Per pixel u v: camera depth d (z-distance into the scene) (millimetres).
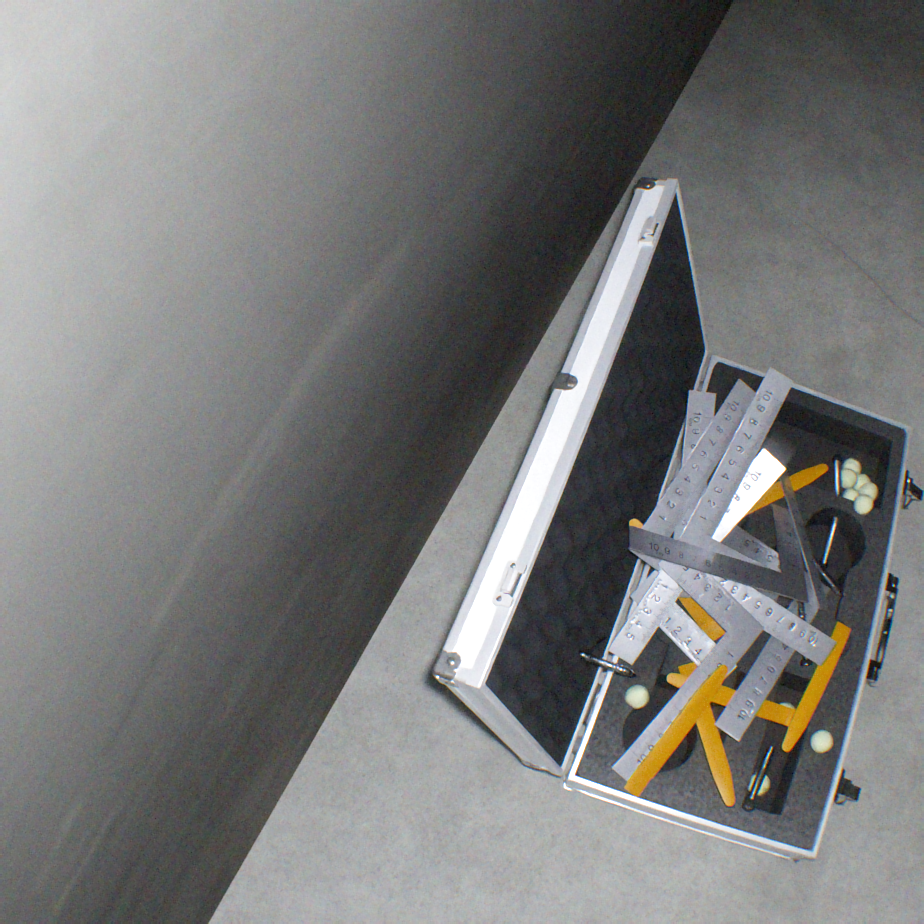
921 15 1256
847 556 789
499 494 849
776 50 1182
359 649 764
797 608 722
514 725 554
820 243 992
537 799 715
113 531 343
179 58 260
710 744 661
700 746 676
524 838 699
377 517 663
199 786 536
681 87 1110
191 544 411
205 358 359
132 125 255
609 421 634
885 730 724
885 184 1044
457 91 474
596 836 697
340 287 449
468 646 513
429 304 580
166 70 257
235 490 433
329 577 616
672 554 680
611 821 703
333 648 692
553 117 655
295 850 697
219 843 615
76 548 322
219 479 413
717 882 672
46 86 213
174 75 262
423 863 691
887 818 686
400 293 526
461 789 721
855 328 933
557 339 931
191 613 438
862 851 674
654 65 905
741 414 707
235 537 453
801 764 663
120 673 390
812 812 643
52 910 397
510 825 705
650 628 703
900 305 948
